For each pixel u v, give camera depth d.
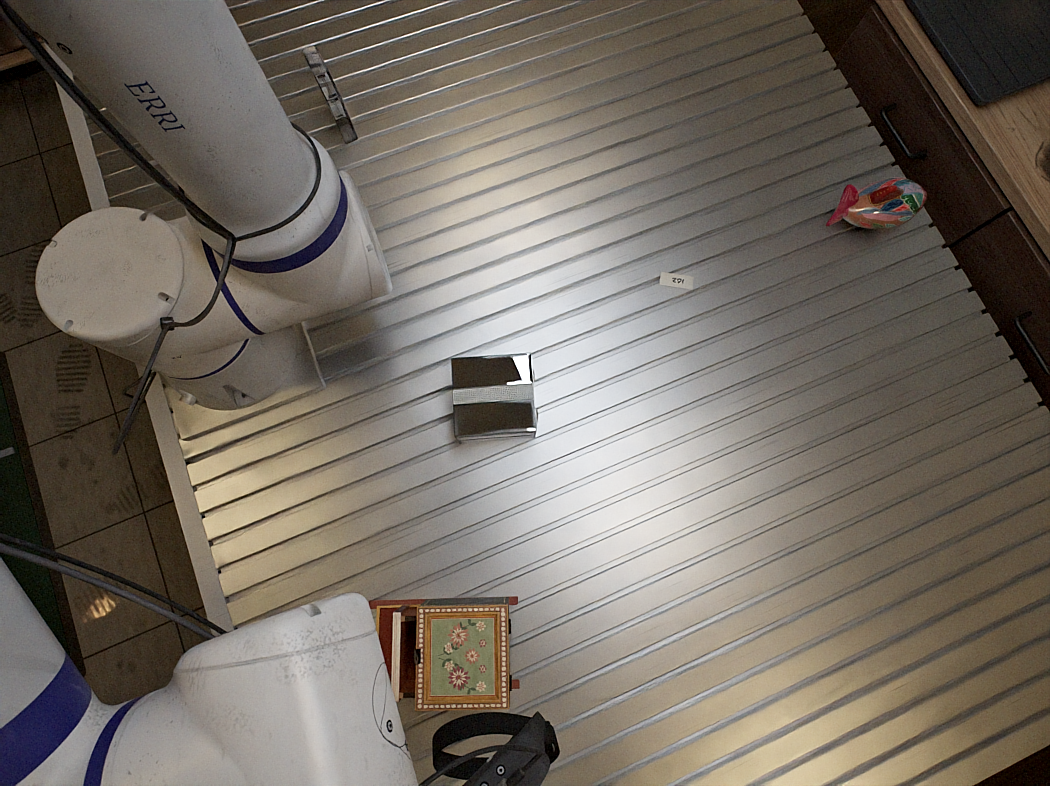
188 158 0.459
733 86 1.049
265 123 0.478
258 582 0.836
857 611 0.853
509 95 1.030
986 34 1.011
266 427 0.886
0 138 1.799
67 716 0.272
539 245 0.973
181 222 0.652
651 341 0.936
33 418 1.612
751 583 0.858
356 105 1.016
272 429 0.898
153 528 1.557
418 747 0.796
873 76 1.124
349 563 0.846
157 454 1.600
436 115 1.024
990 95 0.983
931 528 0.884
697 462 0.907
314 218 0.575
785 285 0.979
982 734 0.822
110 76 0.379
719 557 0.864
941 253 0.988
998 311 1.071
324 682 0.278
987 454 0.912
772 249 0.980
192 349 0.687
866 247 0.986
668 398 0.916
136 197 0.964
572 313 0.956
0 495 1.558
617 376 0.930
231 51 0.419
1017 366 0.947
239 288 0.645
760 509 0.882
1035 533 0.899
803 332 0.961
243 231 0.558
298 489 0.867
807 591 0.858
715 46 1.067
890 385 0.933
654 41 1.070
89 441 1.602
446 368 0.916
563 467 0.887
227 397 0.833
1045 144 0.979
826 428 0.913
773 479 0.893
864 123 1.041
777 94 1.049
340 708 0.277
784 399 0.923
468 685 0.736
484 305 0.941
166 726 0.273
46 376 1.639
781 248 0.981
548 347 0.932
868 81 1.138
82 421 1.614
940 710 0.827
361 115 1.013
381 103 1.019
